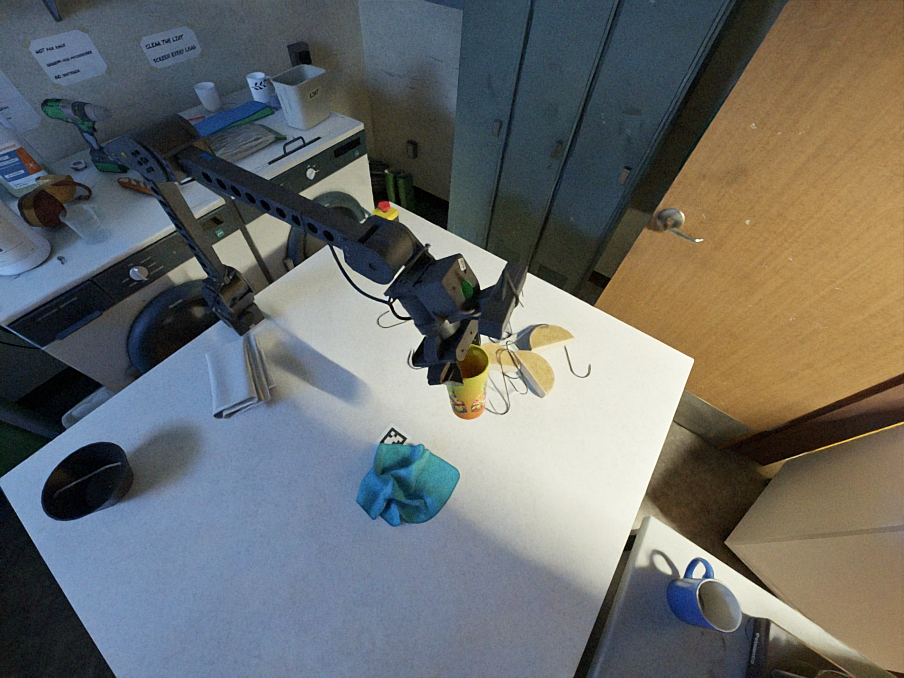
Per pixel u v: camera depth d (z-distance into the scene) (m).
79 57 1.272
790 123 0.877
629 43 1.130
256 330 0.972
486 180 1.820
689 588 0.618
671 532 0.737
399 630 0.620
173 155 0.483
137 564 0.658
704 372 1.521
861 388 1.167
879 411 1.227
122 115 1.457
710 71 1.371
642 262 1.373
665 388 0.919
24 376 1.638
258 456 0.781
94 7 1.239
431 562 0.681
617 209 1.518
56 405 1.757
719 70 1.354
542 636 0.623
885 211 0.869
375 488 0.743
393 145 2.633
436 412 0.857
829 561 1.112
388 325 1.000
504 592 0.658
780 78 0.838
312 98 1.404
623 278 1.472
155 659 0.583
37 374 1.679
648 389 0.915
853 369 1.146
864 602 1.076
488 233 2.083
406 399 0.873
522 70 1.372
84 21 1.237
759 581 1.445
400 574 0.668
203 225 1.170
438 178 2.589
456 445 0.813
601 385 0.917
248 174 0.488
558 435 0.836
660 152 1.657
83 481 0.719
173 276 1.183
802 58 0.796
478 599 0.650
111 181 1.212
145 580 0.644
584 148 1.431
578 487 0.770
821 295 1.072
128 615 0.614
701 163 1.049
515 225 1.904
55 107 1.064
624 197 1.467
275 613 0.626
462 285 0.435
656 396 0.904
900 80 0.729
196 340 0.946
